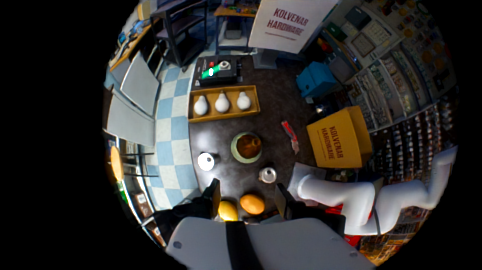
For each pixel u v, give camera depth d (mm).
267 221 254
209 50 1374
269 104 492
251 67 528
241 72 492
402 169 705
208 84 382
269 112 477
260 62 529
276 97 522
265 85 522
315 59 2188
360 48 1452
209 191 63
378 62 1123
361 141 377
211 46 1417
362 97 1600
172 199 458
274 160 407
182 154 781
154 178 418
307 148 490
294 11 258
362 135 373
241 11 922
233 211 221
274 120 473
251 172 353
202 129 331
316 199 288
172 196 480
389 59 916
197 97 355
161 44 721
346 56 1456
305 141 499
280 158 420
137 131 310
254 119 437
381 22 795
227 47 1383
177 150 762
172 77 952
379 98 1343
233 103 418
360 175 1246
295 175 406
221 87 422
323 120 421
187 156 806
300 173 418
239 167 343
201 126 333
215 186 76
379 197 135
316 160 477
